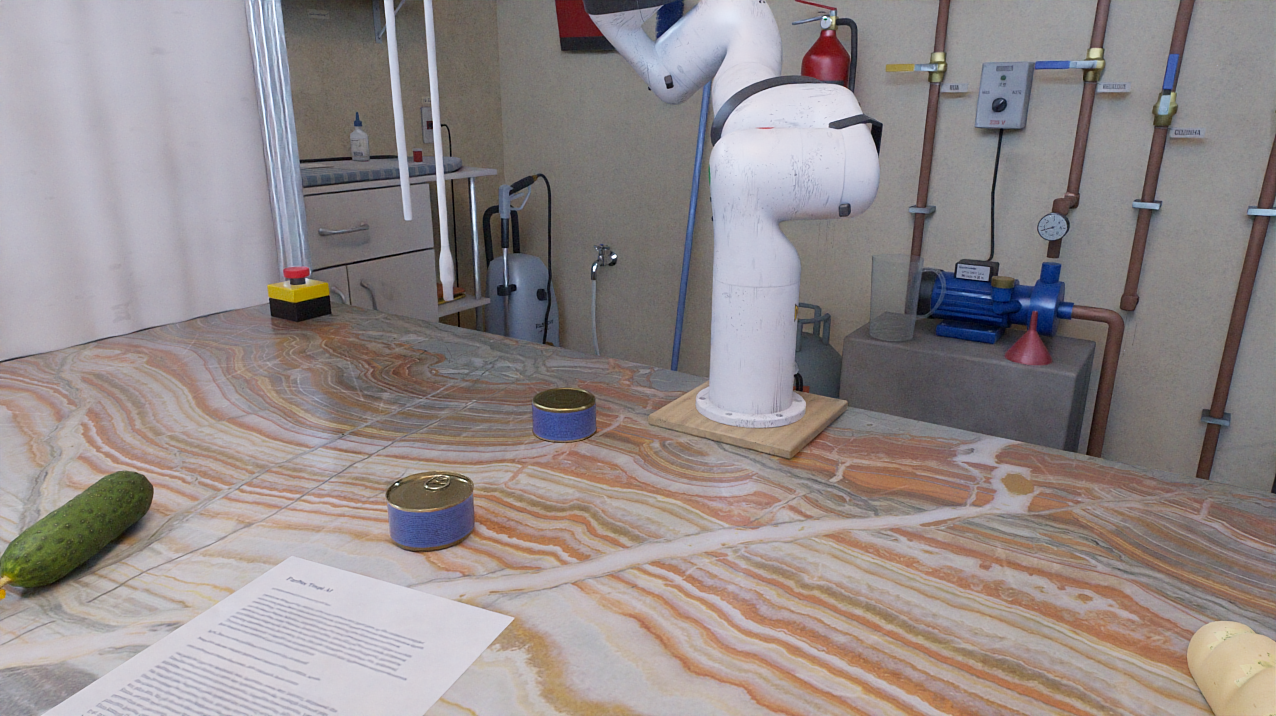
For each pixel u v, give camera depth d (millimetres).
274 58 1406
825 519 754
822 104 937
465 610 622
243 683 548
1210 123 1989
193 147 1358
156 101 1297
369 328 1346
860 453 890
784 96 942
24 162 1163
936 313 2196
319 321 1385
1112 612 626
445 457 877
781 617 616
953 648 585
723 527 738
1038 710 528
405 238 2405
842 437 930
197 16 1326
